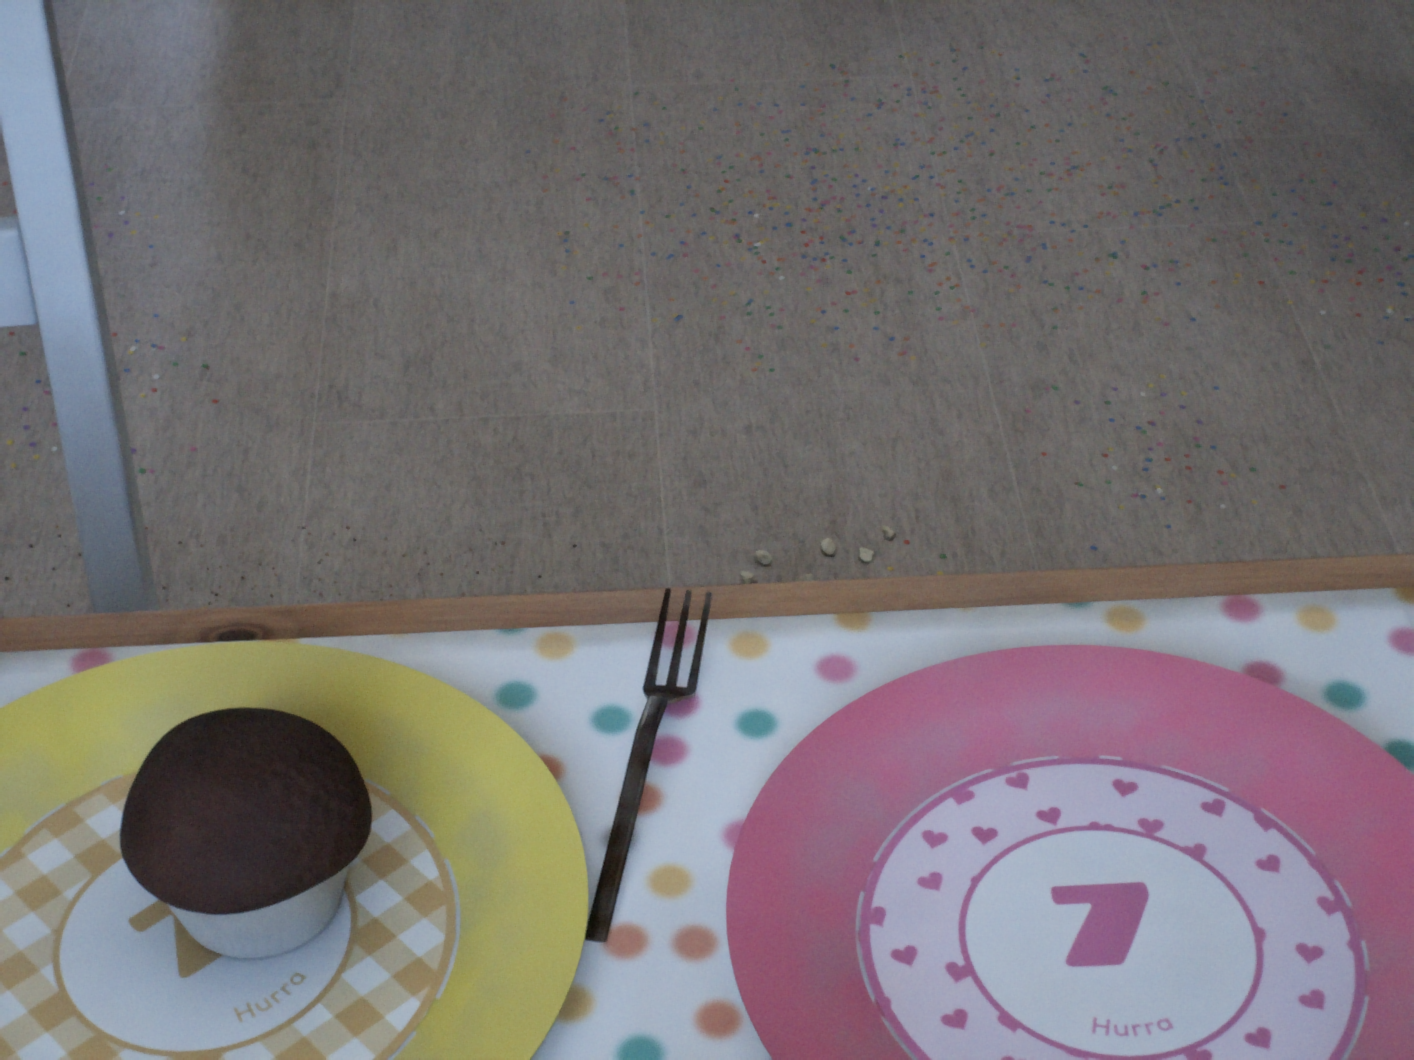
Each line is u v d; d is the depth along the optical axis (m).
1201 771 0.765
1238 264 2.315
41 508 2.038
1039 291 2.281
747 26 2.677
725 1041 0.687
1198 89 2.569
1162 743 0.770
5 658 0.809
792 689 0.797
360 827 0.691
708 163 2.457
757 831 0.731
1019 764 0.768
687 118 2.525
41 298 1.142
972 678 0.783
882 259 2.323
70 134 1.114
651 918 0.722
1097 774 0.765
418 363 2.195
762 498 2.046
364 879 0.732
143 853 0.676
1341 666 0.805
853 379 2.175
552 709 0.790
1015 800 0.756
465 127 2.512
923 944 0.712
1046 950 0.710
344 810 0.685
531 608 0.829
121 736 0.770
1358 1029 0.688
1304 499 2.043
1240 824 0.748
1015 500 2.043
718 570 1.975
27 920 0.720
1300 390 2.160
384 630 0.820
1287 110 2.535
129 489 1.208
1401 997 0.689
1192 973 0.703
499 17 2.694
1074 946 0.711
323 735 0.704
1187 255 2.327
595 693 0.796
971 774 0.765
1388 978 0.698
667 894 0.729
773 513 2.031
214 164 2.458
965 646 0.813
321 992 0.699
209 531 2.014
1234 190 2.416
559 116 2.529
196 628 0.821
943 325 2.239
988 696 0.779
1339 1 2.718
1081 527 2.016
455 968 0.705
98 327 1.155
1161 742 0.770
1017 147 2.479
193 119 2.526
